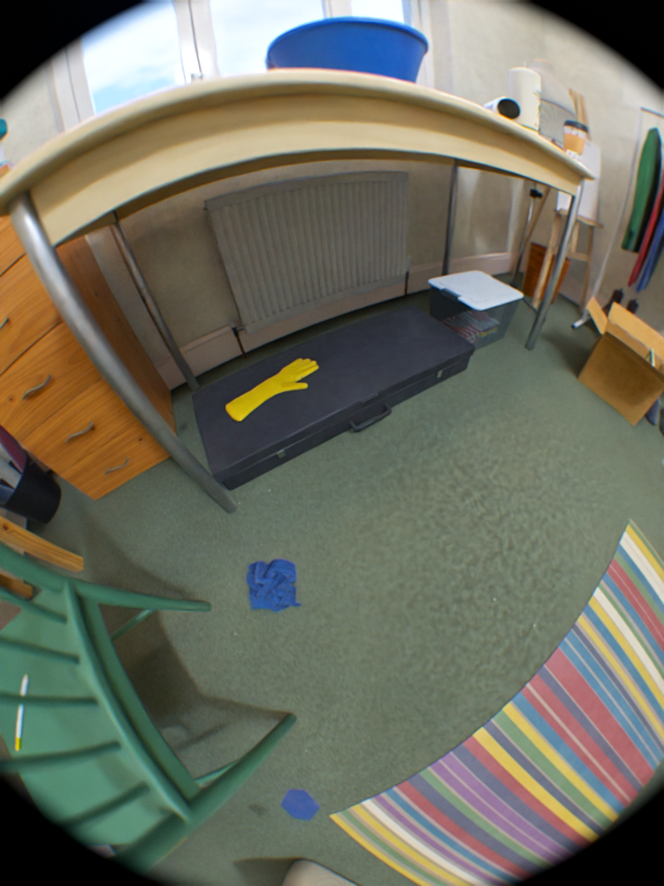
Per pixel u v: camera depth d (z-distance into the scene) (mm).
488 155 336
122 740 128
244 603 631
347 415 864
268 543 728
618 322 830
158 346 999
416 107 231
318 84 154
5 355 347
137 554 713
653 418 779
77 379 540
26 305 328
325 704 469
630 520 595
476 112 221
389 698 467
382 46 121
